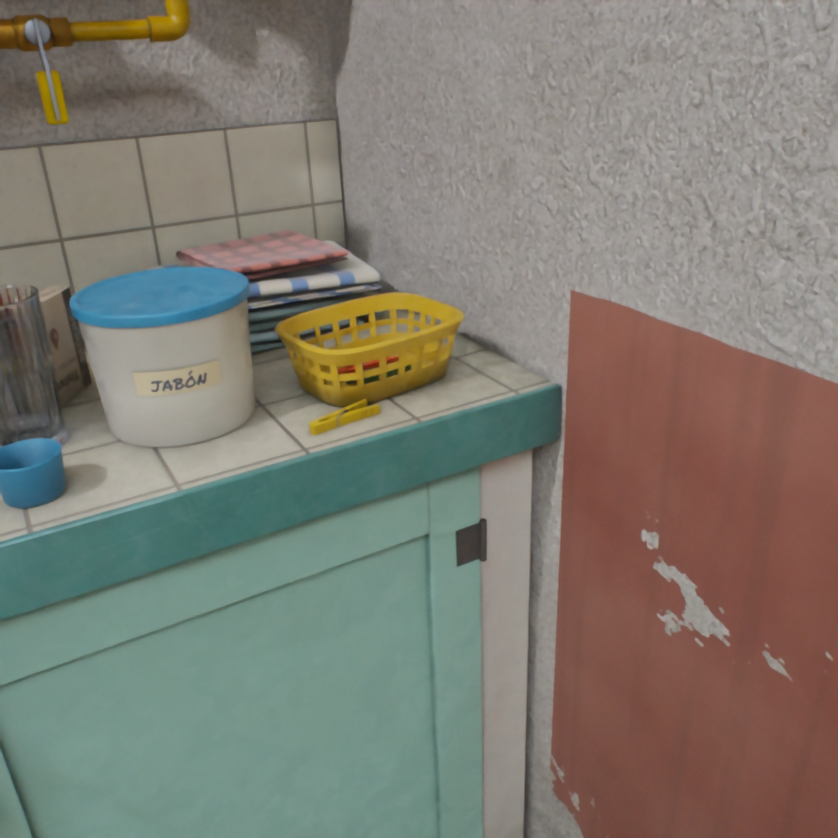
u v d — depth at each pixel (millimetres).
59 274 987
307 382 783
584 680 898
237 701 764
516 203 792
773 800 682
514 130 766
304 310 921
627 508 757
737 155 557
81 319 663
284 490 677
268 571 718
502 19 741
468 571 846
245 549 698
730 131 557
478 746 963
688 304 630
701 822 776
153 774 745
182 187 1023
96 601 645
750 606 650
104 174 973
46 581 601
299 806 857
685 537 697
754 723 679
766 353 577
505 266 835
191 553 654
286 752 820
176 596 680
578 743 943
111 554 619
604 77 648
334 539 743
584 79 668
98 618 651
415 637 854
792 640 620
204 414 700
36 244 963
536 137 741
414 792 946
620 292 694
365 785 898
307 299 914
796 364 557
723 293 597
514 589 924
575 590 869
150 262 1036
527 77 731
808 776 641
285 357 894
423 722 909
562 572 883
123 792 735
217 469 665
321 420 724
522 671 986
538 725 1021
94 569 617
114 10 927
